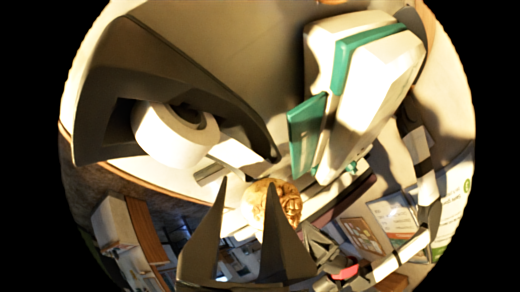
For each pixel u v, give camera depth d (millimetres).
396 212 743
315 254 311
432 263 266
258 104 187
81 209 893
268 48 134
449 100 226
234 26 102
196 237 85
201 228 91
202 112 107
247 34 113
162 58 58
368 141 254
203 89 82
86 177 855
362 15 118
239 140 140
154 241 1454
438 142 335
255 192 337
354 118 145
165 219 2567
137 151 76
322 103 162
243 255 5823
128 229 1161
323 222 469
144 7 52
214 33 99
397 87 113
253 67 143
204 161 212
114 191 1283
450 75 178
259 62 142
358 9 133
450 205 271
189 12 76
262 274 118
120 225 1072
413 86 349
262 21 109
